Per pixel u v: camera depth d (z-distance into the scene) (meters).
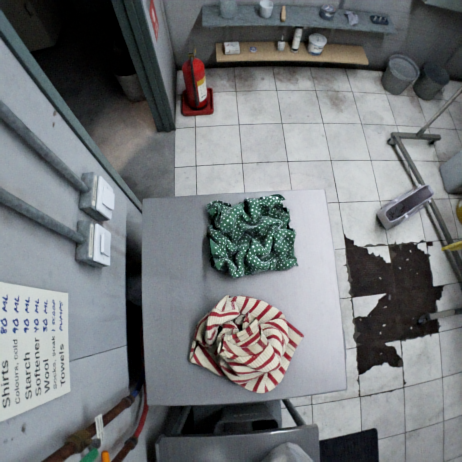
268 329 0.764
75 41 2.492
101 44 2.469
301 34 1.926
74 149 0.637
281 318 0.800
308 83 2.351
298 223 0.889
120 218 0.951
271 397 0.764
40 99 0.486
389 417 1.707
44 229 0.509
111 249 0.856
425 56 2.188
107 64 2.397
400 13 1.789
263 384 0.760
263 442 0.920
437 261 1.982
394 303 1.913
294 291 0.839
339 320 0.819
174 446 0.911
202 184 2.102
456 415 1.691
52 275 0.527
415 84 2.327
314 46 1.998
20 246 0.433
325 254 0.867
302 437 0.924
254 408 1.478
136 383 0.950
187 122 2.232
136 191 2.084
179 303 0.827
